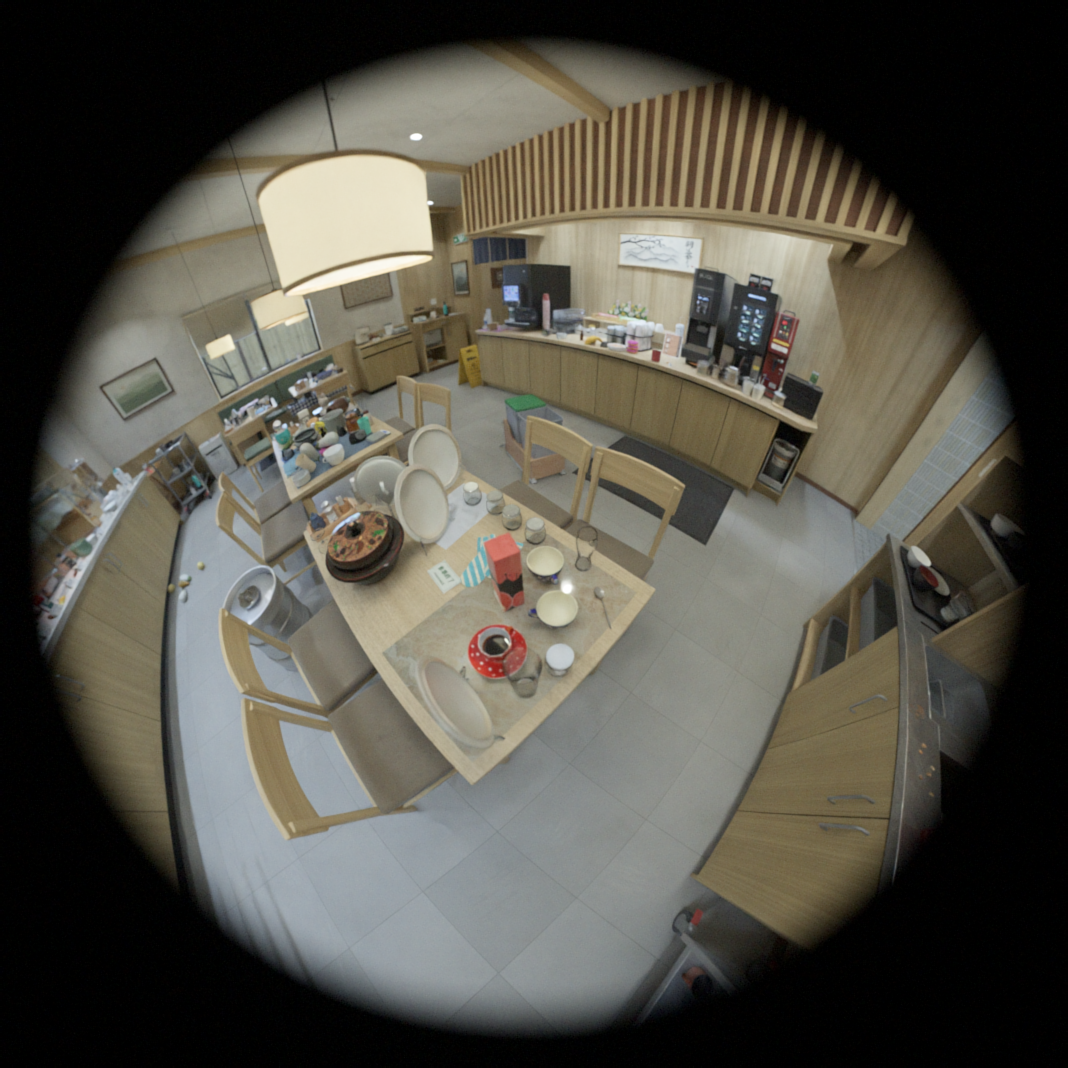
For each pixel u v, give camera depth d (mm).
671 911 604
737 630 1504
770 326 1560
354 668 1017
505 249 3314
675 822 877
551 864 806
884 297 1065
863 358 1443
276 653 1220
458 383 4144
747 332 1723
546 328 3050
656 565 1865
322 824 458
